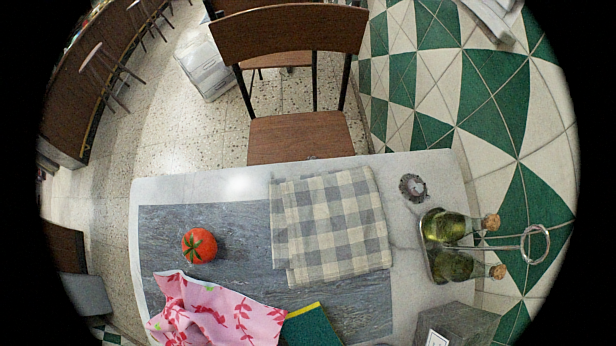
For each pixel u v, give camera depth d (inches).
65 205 36.39
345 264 10.09
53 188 38.04
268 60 30.39
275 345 7.27
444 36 13.93
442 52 15.18
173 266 9.90
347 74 21.42
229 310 8.94
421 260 10.17
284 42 17.48
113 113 49.33
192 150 44.20
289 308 9.37
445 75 15.85
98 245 33.95
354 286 9.79
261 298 9.55
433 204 11.32
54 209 34.00
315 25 15.63
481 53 10.02
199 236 9.15
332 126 26.01
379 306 9.30
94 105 44.59
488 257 11.15
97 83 43.61
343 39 17.00
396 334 8.54
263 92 49.55
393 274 9.98
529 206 7.20
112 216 37.69
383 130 34.80
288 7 13.53
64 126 26.80
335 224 10.83
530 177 7.26
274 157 24.57
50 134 17.87
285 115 26.58
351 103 48.33
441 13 12.78
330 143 25.19
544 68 3.61
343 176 11.65
